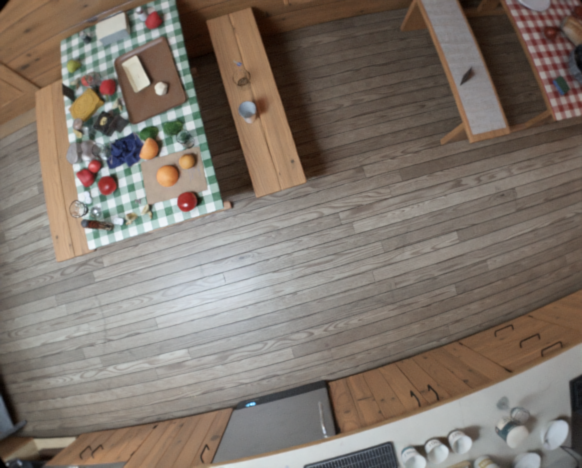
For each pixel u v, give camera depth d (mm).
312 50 2494
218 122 2471
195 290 2430
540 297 2443
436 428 1520
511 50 2509
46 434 2377
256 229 2447
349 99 2482
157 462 1691
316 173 2462
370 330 2429
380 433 1519
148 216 1704
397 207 2458
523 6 1762
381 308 2434
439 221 2457
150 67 1727
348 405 1890
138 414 2395
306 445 1532
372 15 2508
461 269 2447
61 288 2422
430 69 2496
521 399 1527
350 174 2464
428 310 2436
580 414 1436
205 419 2187
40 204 2442
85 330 2413
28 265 2426
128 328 2417
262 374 2413
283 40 2495
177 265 2435
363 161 2468
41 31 1592
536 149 2482
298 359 2419
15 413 2379
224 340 2420
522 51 2511
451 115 2484
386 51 2498
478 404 1525
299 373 2415
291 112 2476
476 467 1482
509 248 2454
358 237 2450
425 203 2461
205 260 2437
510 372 1628
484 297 2441
